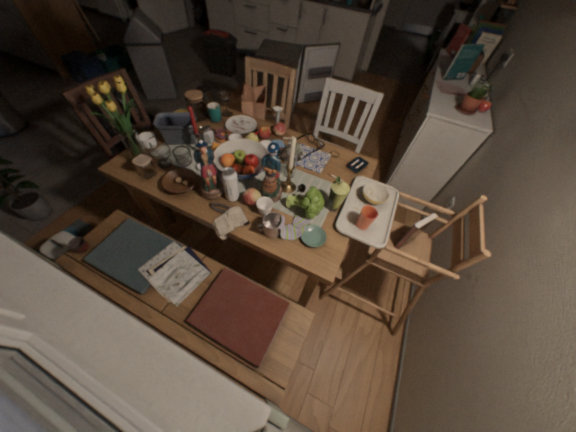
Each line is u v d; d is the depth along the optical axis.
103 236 1.310
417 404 1.116
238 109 3.008
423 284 1.125
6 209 1.904
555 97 1.089
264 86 1.749
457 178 1.753
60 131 2.524
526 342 0.741
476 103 1.540
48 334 0.541
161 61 2.693
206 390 0.531
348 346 1.473
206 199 1.145
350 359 1.431
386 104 3.333
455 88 1.828
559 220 0.808
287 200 1.109
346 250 1.520
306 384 1.343
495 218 1.139
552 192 0.884
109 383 0.480
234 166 1.202
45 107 2.765
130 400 0.461
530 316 0.764
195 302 1.132
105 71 3.236
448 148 1.699
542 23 1.500
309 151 1.409
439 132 1.651
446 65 2.109
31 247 1.725
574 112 0.944
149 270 1.146
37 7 2.707
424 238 1.291
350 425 1.249
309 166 1.329
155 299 1.129
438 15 4.993
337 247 1.032
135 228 1.313
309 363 1.405
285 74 1.747
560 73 1.127
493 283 0.976
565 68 1.107
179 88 3.226
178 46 4.074
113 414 0.426
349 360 1.428
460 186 1.649
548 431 0.592
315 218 1.117
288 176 1.157
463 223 1.082
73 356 0.503
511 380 0.736
